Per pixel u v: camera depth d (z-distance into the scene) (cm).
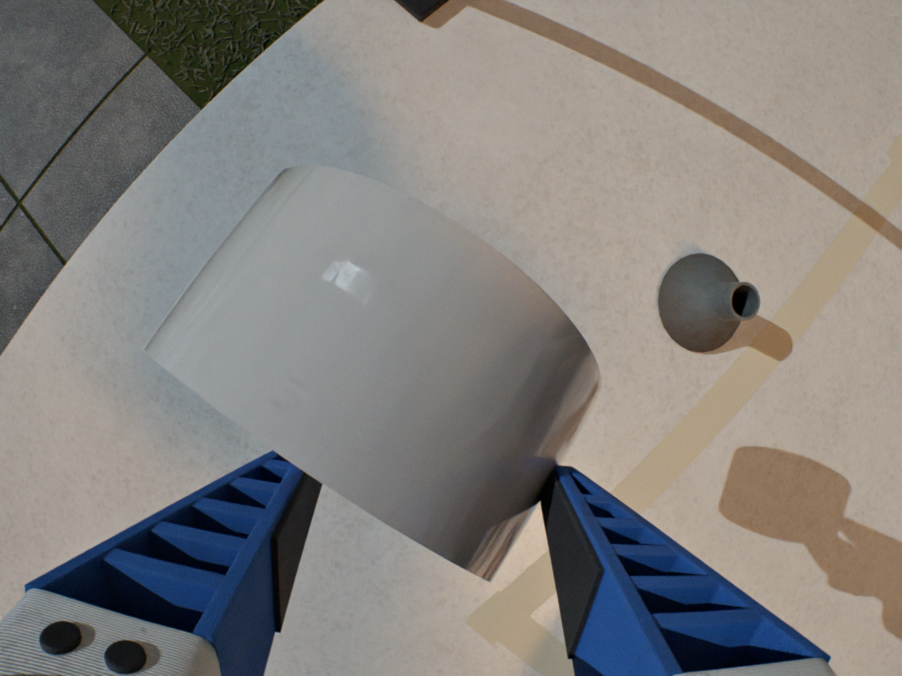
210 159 40.6
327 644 42.5
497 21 41.6
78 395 40.5
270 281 9.9
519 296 10.3
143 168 123.1
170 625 6.5
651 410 43.5
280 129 40.9
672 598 7.6
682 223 43.1
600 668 7.4
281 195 11.2
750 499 44.5
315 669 42.6
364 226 10.0
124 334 40.6
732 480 44.3
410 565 42.7
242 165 40.8
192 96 123.7
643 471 43.6
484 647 43.4
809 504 45.0
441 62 41.4
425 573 42.8
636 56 42.4
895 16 44.1
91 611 5.1
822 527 45.3
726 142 43.2
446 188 41.9
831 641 46.1
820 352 44.5
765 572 45.0
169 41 122.3
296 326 9.4
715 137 43.1
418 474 9.4
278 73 40.6
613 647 7.1
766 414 44.3
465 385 9.8
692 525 44.2
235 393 9.1
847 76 43.9
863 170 44.3
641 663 6.2
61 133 121.0
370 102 41.2
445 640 43.2
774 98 43.4
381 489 9.1
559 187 42.4
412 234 10.0
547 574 43.5
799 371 44.4
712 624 6.6
